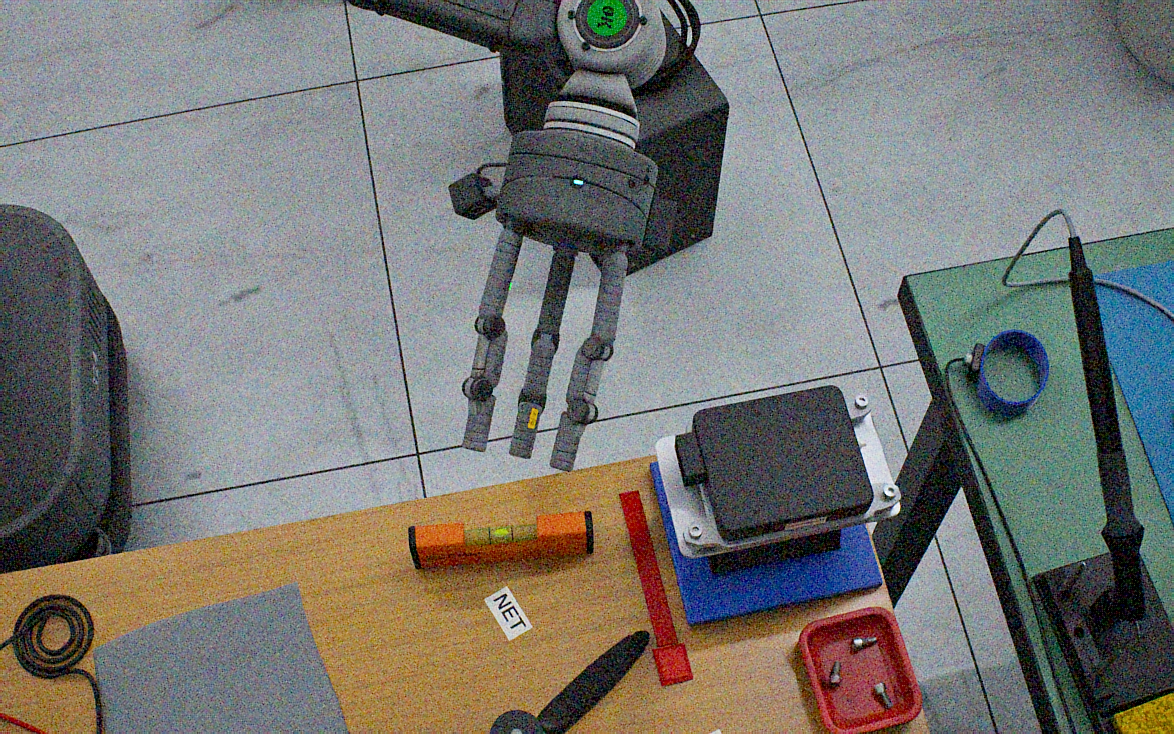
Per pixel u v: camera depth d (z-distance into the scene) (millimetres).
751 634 1009
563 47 1031
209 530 1847
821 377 1943
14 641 1003
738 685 992
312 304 1999
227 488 1874
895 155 2108
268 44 2211
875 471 969
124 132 2137
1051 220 2056
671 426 1911
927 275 1129
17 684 992
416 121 2140
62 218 2068
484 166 1061
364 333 1977
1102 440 932
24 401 1643
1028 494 1044
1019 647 1012
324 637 1009
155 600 1021
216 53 2204
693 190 1912
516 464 1888
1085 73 2179
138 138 2132
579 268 2022
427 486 1874
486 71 2182
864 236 2044
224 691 991
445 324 1983
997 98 2156
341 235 2050
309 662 1000
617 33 986
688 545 936
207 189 2088
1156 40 2123
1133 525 936
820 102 2152
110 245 2046
